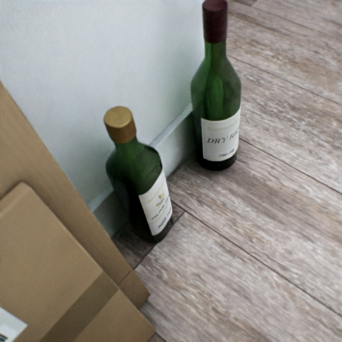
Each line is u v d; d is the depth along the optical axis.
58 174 0.333
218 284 0.561
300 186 0.634
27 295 0.333
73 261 0.360
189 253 0.593
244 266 0.571
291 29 0.855
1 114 0.270
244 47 0.838
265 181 0.647
